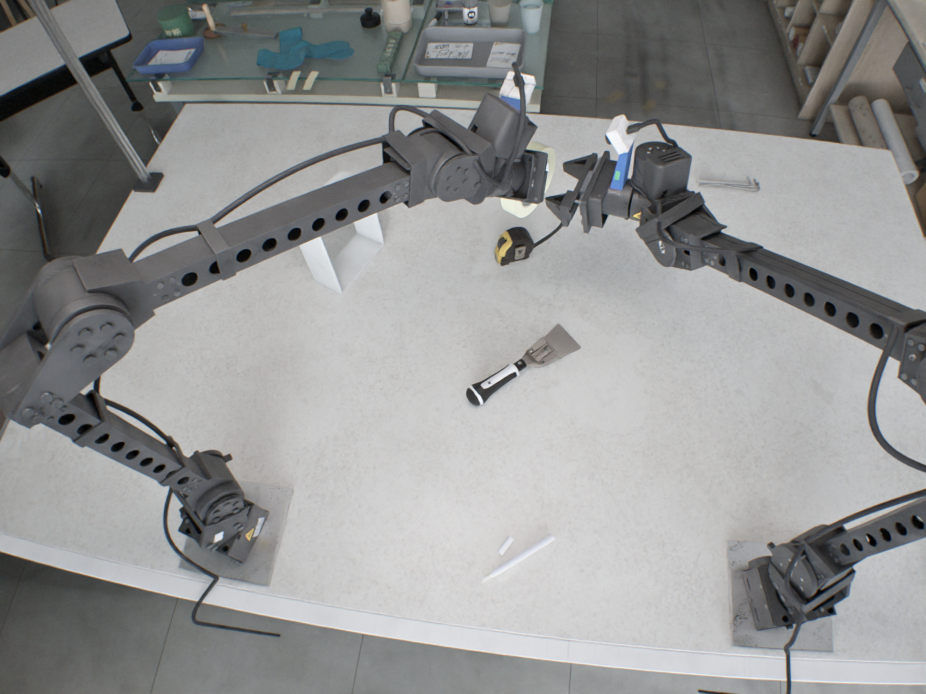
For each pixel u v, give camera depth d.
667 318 1.075
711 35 2.993
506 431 0.973
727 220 1.194
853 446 0.933
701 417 0.973
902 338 0.446
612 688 1.488
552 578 0.851
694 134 1.334
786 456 0.931
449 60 1.570
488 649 0.806
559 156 1.305
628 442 0.956
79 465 0.962
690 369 1.020
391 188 0.591
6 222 2.481
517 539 0.883
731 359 1.027
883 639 0.777
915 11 1.776
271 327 1.096
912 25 1.726
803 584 0.672
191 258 0.485
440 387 1.019
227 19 1.872
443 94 1.589
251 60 1.727
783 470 0.919
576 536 0.881
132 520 0.911
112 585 1.654
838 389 0.988
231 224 0.517
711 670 0.777
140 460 0.602
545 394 1.006
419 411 0.997
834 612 0.735
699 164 1.281
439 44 1.610
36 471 0.957
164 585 0.860
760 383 1.001
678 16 3.095
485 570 0.861
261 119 1.418
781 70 2.826
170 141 1.396
